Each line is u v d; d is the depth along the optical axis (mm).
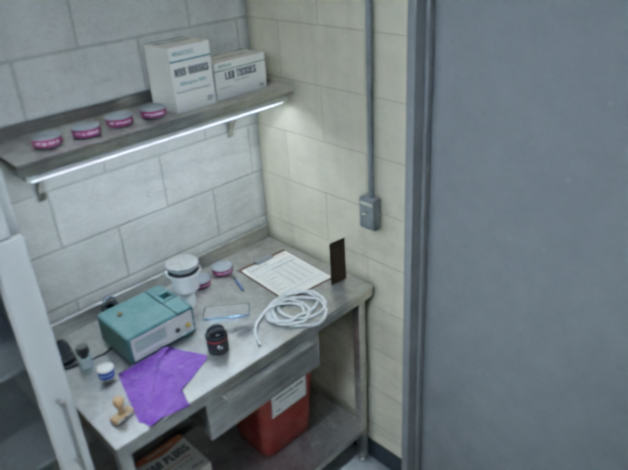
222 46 2215
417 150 1935
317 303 2170
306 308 2160
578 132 1604
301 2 2032
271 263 2437
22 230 1891
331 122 2135
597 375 1828
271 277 2344
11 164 1605
